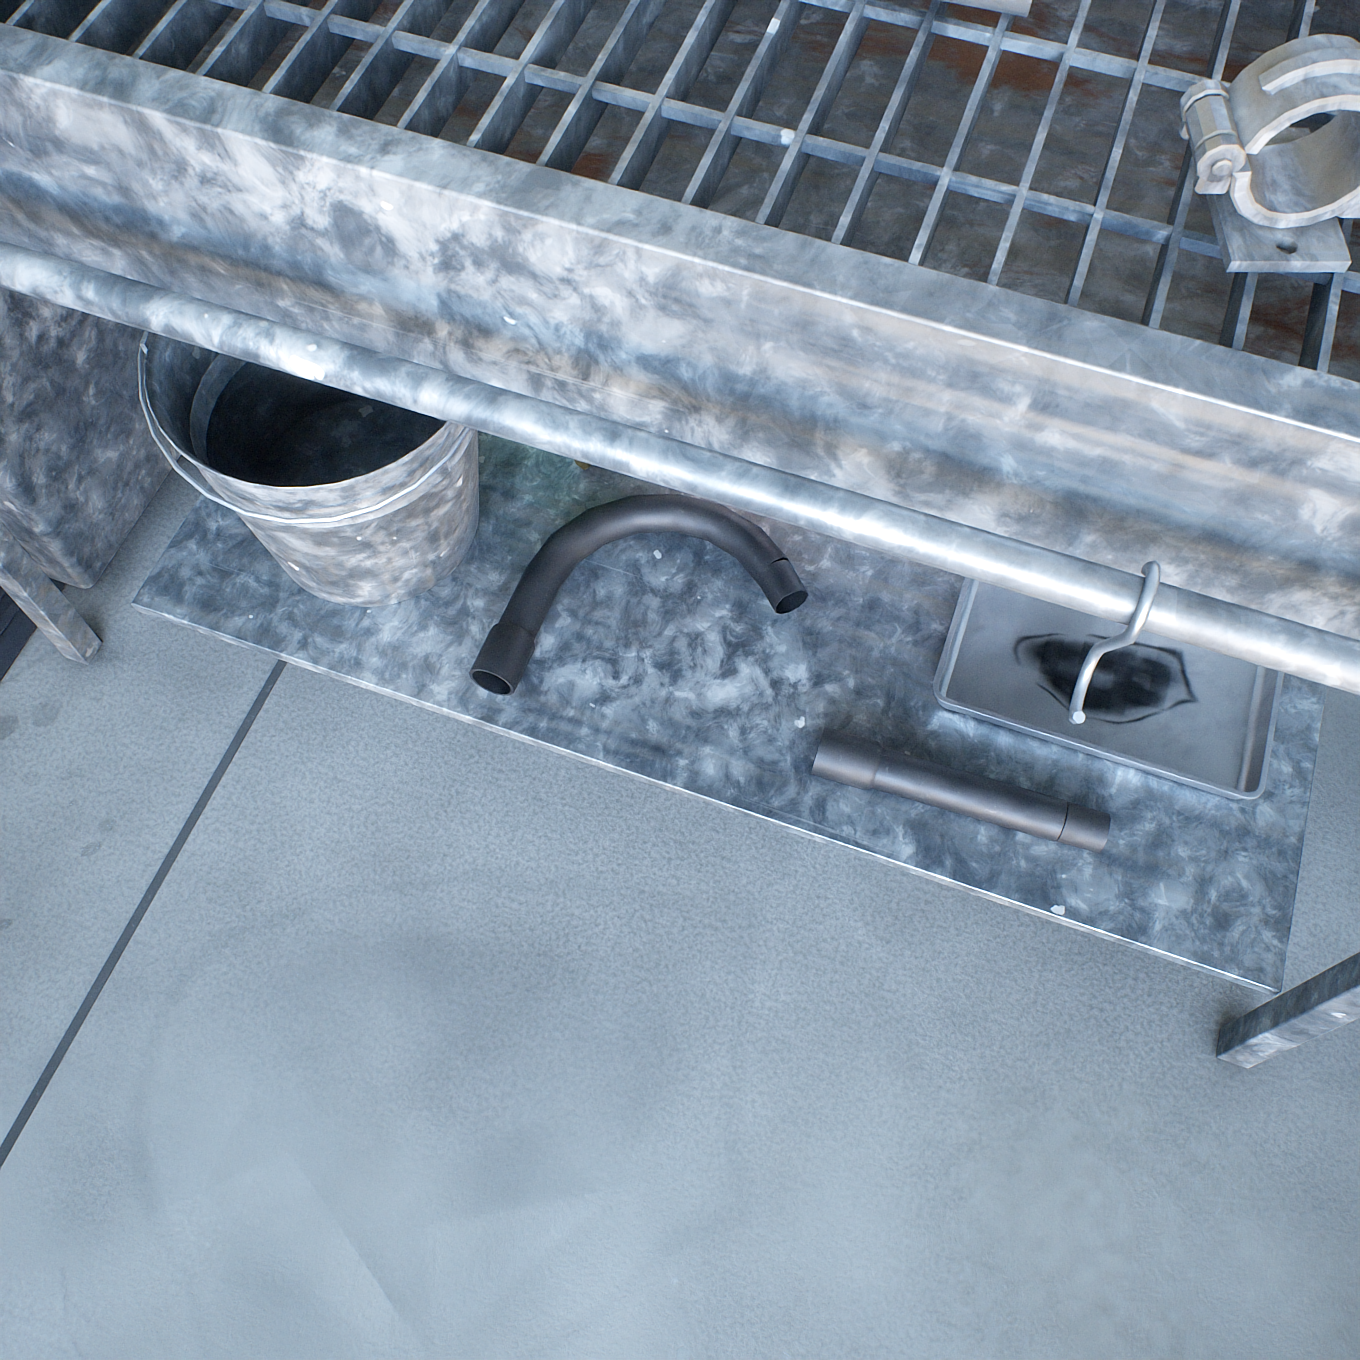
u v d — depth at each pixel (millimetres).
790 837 1266
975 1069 1166
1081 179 710
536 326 605
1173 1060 1171
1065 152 721
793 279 527
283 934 1220
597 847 1261
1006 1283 1086
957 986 1200
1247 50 753
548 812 1277
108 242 669
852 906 1235
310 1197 1114
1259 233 537
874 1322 1072
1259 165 544
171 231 641
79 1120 1142
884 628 1219
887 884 1245
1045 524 600
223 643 1362
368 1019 1184
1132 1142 1138
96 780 1290
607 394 632
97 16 605
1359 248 676
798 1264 1092
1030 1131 1142
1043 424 544
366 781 1291
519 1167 1126
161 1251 1094
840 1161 1130
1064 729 1170
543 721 1173
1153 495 558
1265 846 1122
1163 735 1168
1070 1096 1156
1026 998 1196
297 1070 1163
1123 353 510
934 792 1108
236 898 1236
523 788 1289
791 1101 1153
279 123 567
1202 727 1172
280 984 1198
